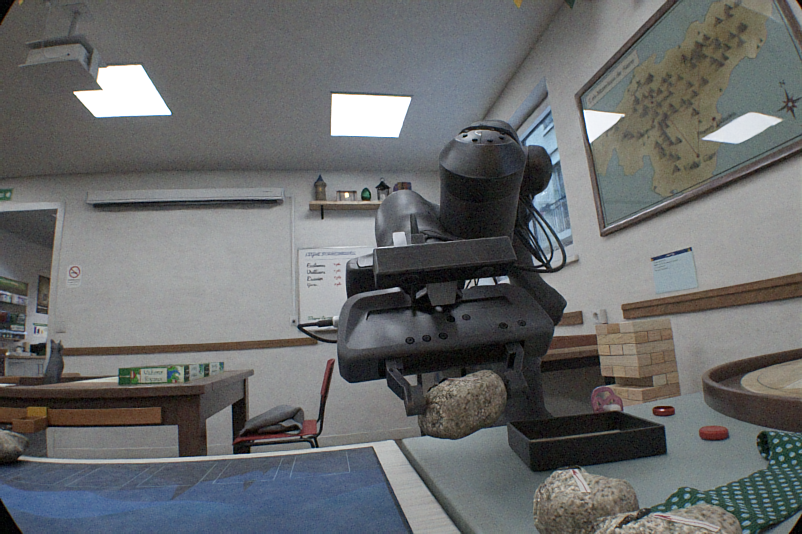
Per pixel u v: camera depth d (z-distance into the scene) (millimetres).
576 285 2112
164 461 494
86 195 3392
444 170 450
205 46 2199
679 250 1446
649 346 1255
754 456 331
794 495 222
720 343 1275
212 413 1731
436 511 317
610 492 226
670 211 1484
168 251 3559
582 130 1971
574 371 2143
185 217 3647
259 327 3582
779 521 198
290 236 3798
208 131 3114
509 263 348
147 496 359
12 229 4839
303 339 3617
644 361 1237
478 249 348
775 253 1077
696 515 175
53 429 3057
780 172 1045
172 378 1651
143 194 3498
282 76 2551
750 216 1156
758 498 240
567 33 2066
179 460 500
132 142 3131
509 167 427
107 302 3367
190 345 3423
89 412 1431
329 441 3493
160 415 1485
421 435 3541
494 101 3019
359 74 2602
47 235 5261
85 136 2937
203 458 510
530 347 364
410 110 3069
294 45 2282
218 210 3719
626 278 1741
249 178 3835
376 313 376
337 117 3064
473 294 397
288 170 3924
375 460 470
